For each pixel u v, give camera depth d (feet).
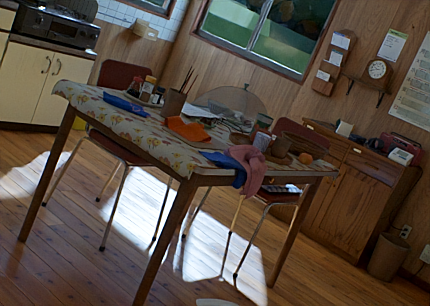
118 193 8.403
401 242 12.720
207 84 16.469
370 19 13.858
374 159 12.405
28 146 11.571
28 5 10.977
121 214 10.149
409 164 12.744
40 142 12.097
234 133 8.376
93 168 11.867
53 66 11.943
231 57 16.046
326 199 12.930
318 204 13.034
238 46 16.136
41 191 7.690
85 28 12.101
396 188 12.235
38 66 11.658
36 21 11.072
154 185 12.387
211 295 8.578
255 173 6.872
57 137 7.523
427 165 12.994
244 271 9.915
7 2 10.498
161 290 8.117
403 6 13.427
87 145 13.205
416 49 13.224
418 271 12.969
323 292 10.433
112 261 8.357
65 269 7.624
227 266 9.830
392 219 13.192
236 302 8.685
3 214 8.399
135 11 15.465
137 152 6.811
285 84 15.074
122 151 8.405
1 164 10.142
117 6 14.911
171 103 7.642
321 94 14.496
